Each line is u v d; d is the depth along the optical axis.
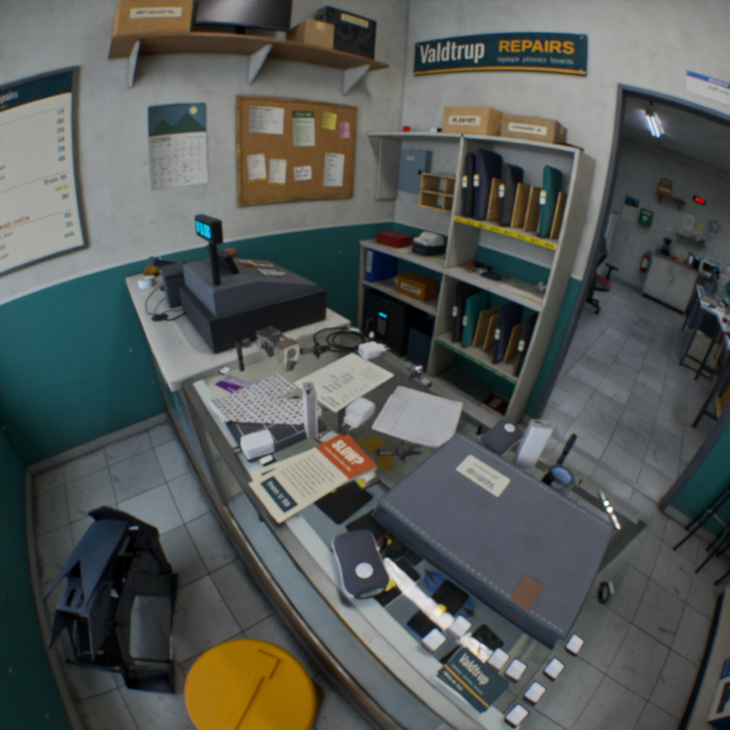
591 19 0.923
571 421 2.200
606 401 2.414
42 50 0.641
